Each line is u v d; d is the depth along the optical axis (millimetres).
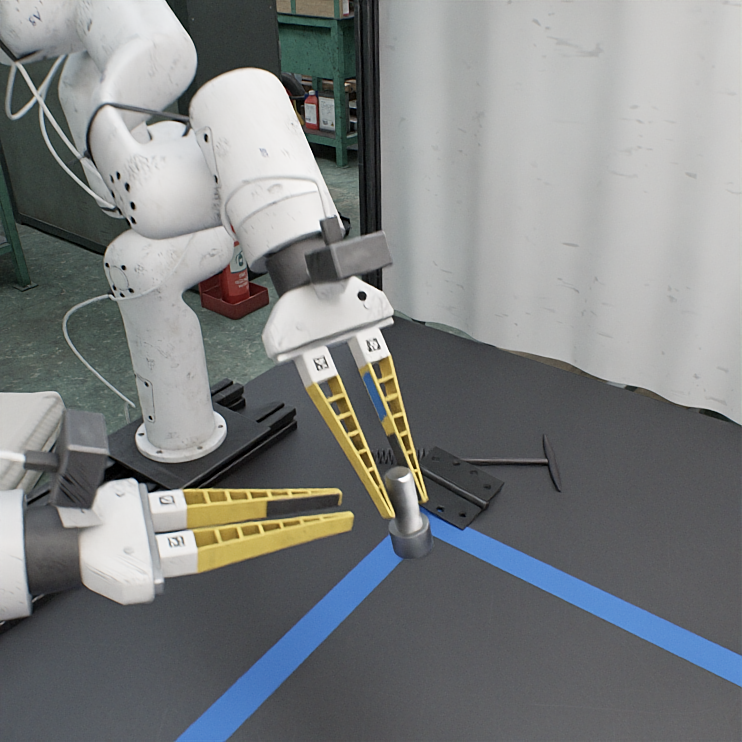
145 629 917
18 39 722
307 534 537
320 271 530
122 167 614
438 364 1412
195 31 2970
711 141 1099
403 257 1520
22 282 3566
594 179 1231
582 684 844
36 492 1066
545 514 1072
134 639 905
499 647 887
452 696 834
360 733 800
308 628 914
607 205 1228
